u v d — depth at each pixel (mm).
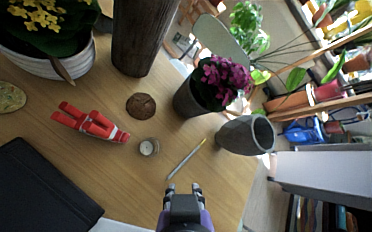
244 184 515
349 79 1572
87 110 329
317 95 1516
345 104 848
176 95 419
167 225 128
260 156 1771
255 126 441
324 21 1365
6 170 235
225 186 471
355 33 1247
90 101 337
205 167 451
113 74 380
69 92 320
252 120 356
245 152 375
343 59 1066
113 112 356
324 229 1464
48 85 305
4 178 232
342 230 1400
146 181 354
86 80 344
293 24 1550
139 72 383
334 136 2198
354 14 1399
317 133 1733
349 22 999
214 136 500
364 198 1083
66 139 297
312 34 1605
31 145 269
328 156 1378
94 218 274
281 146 2068
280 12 1546
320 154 1439
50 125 290
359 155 1211
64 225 252
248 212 1449
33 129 276
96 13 236
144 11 215
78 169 295
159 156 386
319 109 952
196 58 1639
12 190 233
